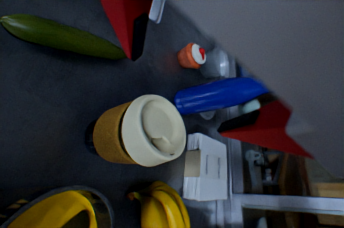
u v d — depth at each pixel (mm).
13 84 215
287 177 1212
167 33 512
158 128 242
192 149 467
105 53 297
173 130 265
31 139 218
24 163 208
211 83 421
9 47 219
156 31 471
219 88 400
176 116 272
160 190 303
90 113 284
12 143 204
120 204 294
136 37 76
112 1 59
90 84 293
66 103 258
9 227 103
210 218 500
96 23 326
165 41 495
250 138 77
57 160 235
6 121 203
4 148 198
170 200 292
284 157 1427
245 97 387
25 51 231
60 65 262
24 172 207
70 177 243
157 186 328
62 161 240
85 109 279
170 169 408
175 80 497
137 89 375
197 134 481
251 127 72
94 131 239
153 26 464
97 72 308
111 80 328
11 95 211
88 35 271
